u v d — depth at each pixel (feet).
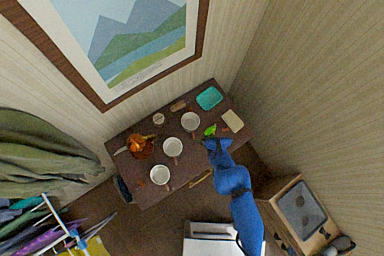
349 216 3.631
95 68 1.849
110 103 2.505
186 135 3.674
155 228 5.618
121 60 1.997
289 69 3.145
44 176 1.724
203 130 3.721
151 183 3.421
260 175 6.240
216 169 2.065
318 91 2.854
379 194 2.695
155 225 5.640
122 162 3.465
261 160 6.155
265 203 4.796
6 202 2.128
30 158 1.412
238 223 1.706
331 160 3.371
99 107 2.398
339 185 3.487
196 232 5.115
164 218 5.712
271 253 5.666
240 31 3.015
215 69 3.758
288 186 4.376
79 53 1.564
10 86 1.388
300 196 4.317
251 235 1.597
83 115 2.438
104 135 3.297
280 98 3.782
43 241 2.844
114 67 2.020
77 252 3.128
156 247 5.482
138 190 3.373
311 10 2.188
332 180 3.612
